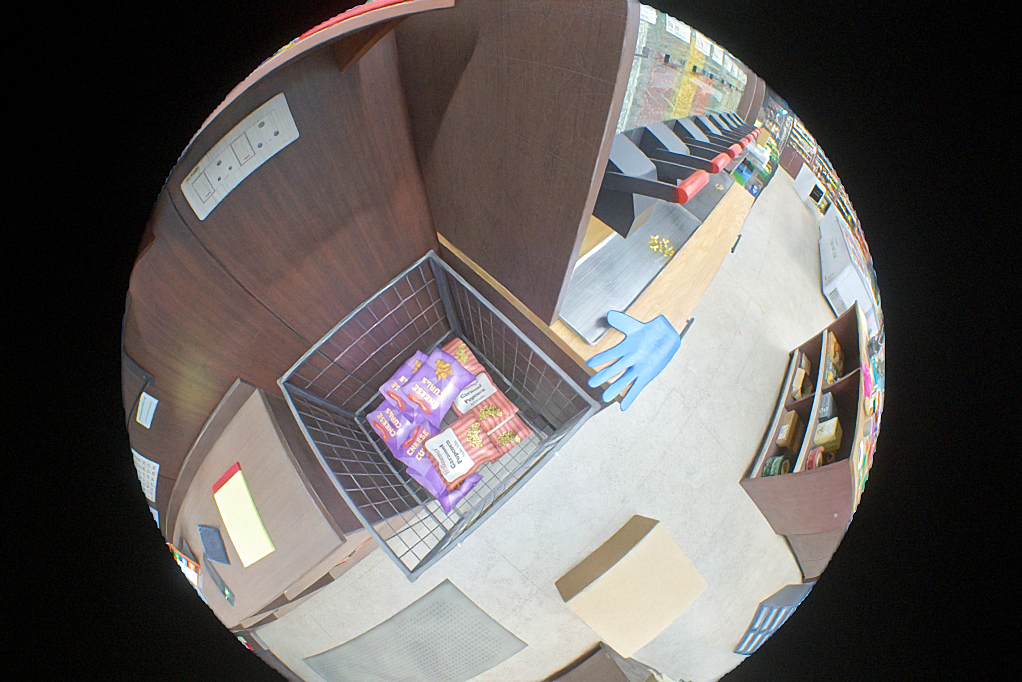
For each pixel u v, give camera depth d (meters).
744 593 0.943
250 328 0.419
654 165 0.287
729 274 1.753
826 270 1.747
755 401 1.405
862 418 0.445
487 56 0.189
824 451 0.746
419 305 0.793
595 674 0.698
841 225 1.315
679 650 0.851
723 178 0.817
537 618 1.033
